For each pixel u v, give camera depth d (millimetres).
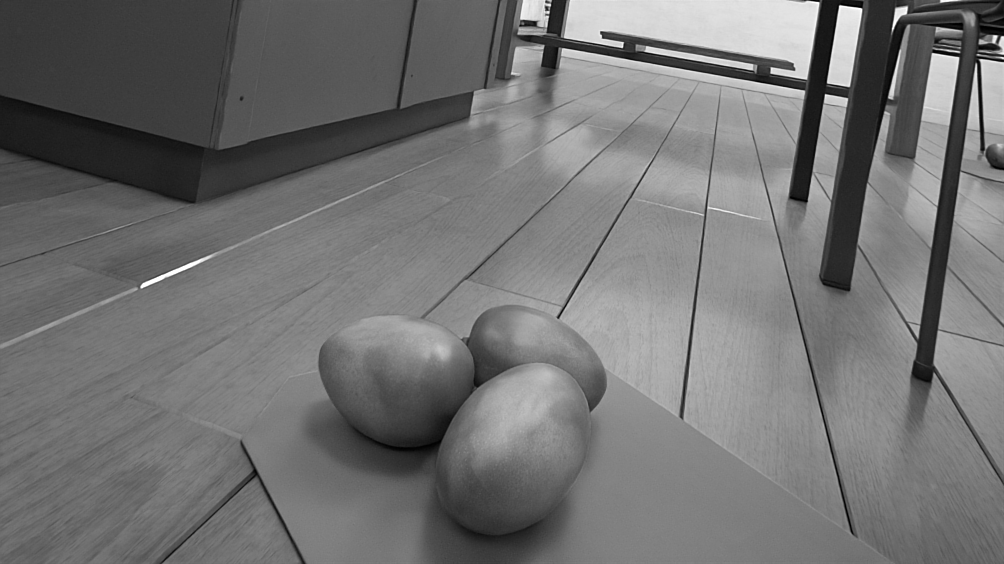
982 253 1403
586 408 473
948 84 4452
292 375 610
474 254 961
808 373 767
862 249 1294
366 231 982
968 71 859
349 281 814
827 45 1615
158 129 971
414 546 432
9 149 1081
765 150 2274
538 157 1631
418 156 1459
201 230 893
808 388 733
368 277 833
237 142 978
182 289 731
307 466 492
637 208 1328
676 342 792
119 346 611
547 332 562
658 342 785
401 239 973
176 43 970
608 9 5063
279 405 556
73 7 1022
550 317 588
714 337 820
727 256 1126
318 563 416
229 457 497
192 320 673
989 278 1237
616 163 1703
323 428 532
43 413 512
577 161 1655
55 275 718
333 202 1083
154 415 529
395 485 482
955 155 840
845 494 568
